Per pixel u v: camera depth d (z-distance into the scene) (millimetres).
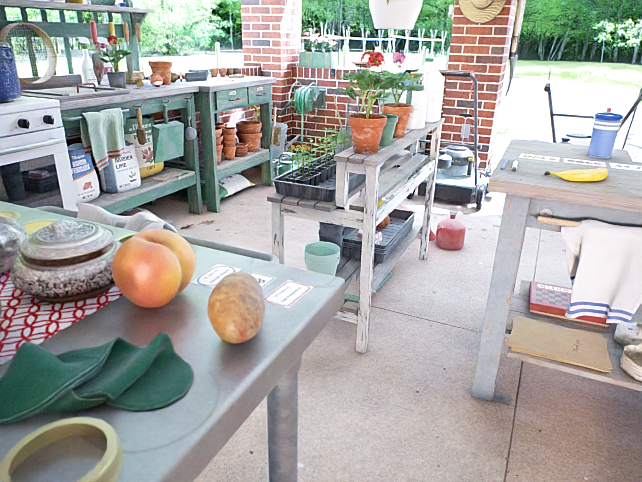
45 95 2358
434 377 1854
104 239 555
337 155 1720
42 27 2678
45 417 383
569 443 1565
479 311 2308
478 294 2460
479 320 2234
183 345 474
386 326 2172
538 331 1753
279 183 1894
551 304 1877
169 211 3495
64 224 554
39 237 536
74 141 3034
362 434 1582
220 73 3765
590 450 1540
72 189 2186
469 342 2071
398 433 1589
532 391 1792
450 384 1818
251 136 3814
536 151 1803
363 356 1966
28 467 339
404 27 2197
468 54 3965
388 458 1494
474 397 1755
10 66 1901
